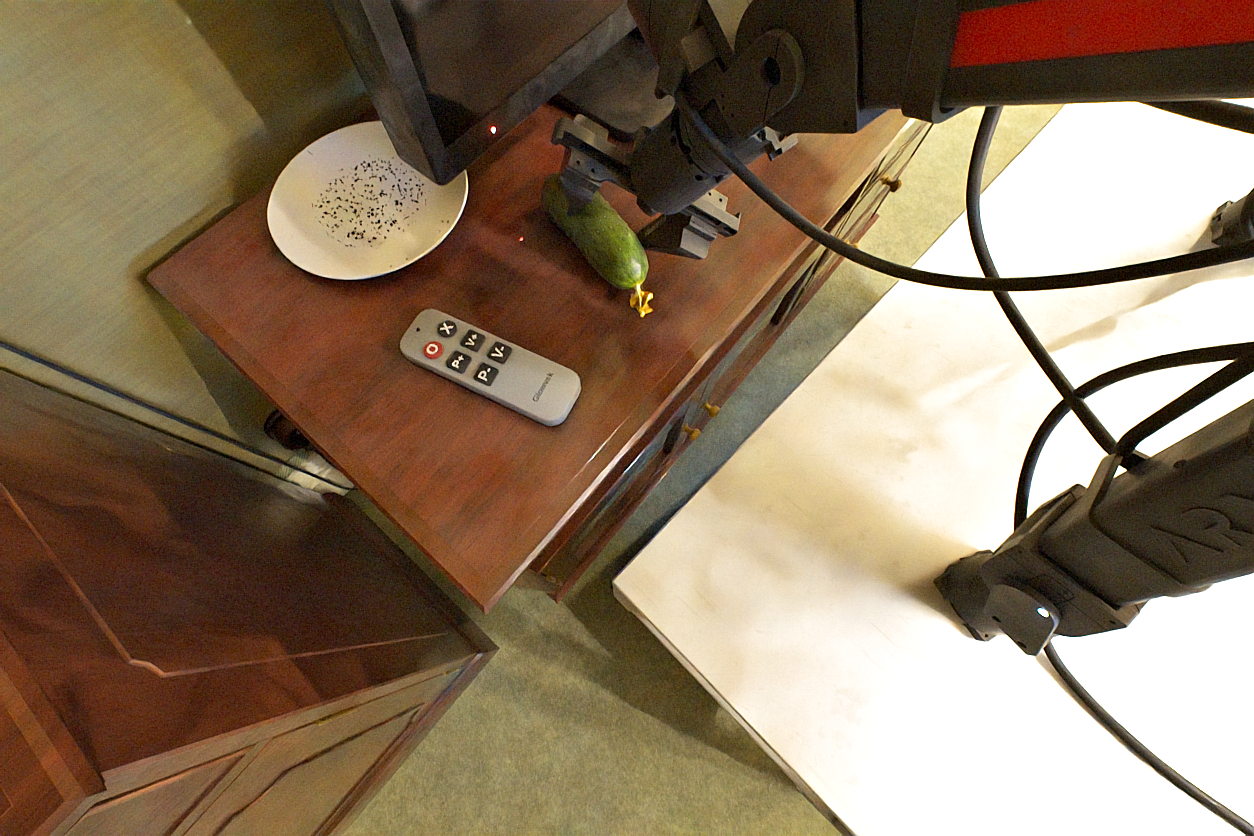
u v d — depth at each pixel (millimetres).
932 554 430
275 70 515
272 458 779
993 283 263
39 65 392
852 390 483
